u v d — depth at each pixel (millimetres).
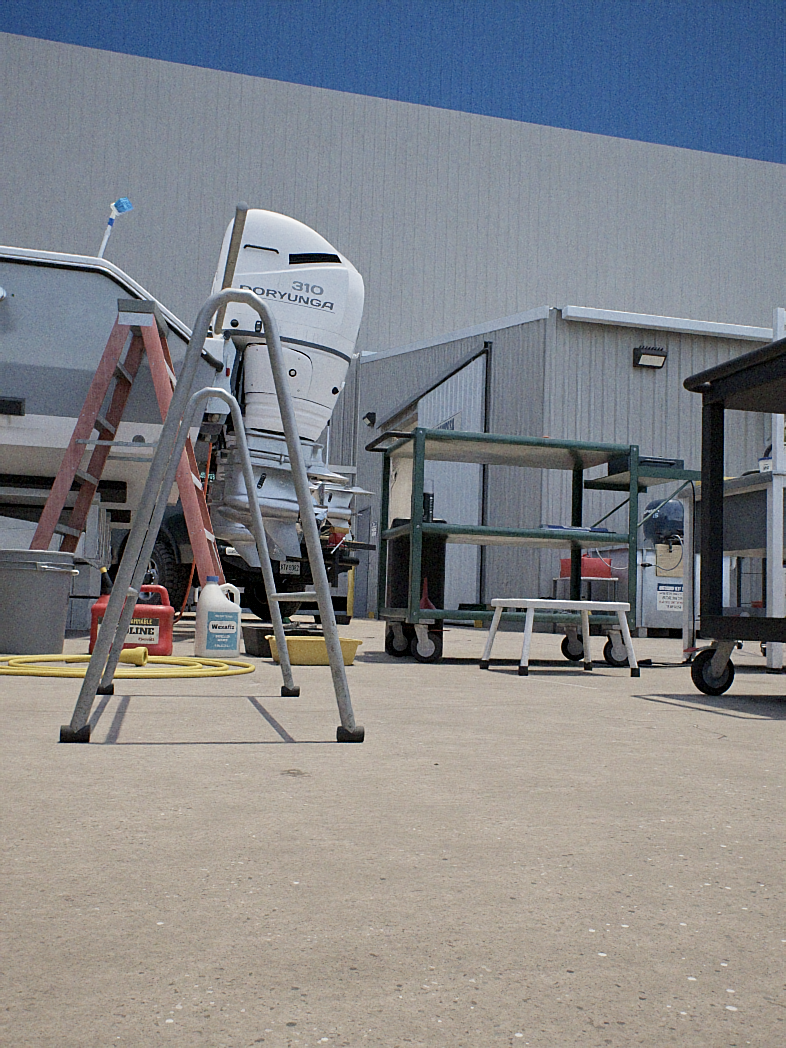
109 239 18688
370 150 20135
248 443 5876
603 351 10579
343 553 11458
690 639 4436
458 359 13331
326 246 5866
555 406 10402
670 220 21804
